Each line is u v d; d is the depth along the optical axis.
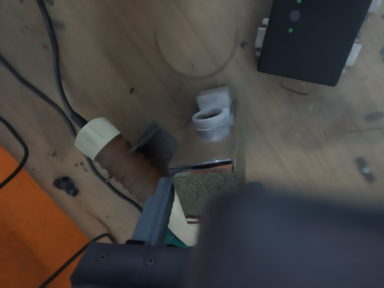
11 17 0.304
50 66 0.319
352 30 0.177
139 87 0.288
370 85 0.209
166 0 0.234
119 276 0.097
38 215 0.450
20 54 0.327
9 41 0.323
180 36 0.245
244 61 0.235
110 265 0.101
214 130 0.196
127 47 0.270
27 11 0.292
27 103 0.366
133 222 0.411
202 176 0.159
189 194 0.168
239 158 0.183
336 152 0.245
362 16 0.171
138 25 0.254
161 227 0.145
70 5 0.270
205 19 0.230
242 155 0.210
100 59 0.288
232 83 0.249
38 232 0.439
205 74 0.254
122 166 0.261
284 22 0.189
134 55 0.271
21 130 0.400
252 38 0.224
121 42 0.269
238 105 0.242
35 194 0.461
